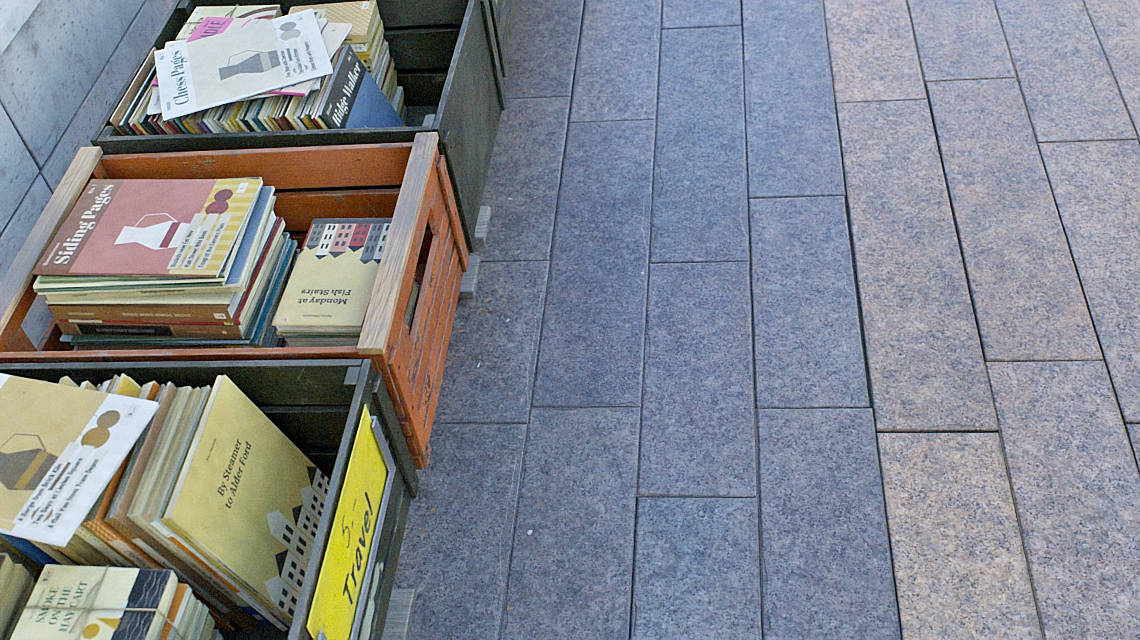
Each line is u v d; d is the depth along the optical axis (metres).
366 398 1.435
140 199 1.696
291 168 1.821
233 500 1.410
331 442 1.580
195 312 1.603
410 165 1.711
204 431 1.391
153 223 1.654
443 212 1.806
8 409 1.417
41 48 2.410
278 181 1.843
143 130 1.883
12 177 2.306
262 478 1.471
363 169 1.810
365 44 2.019
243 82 1.864
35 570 1.459
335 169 1.815
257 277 1.670
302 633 1.210
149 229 1.645
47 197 2.424
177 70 1.912
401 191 1.671
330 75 1.905
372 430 1.443
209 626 1.390
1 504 1.314
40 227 1.712
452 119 1.855
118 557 1.389
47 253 1.634
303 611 1.216
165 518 1.310
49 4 2.441
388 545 1.532
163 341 1.668
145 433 1.407
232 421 1.443
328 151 1.789
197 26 2.077
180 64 1.924
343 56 1.934
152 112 1.859
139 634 1.249
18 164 2.326
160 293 1.611
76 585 1.302
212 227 1.632
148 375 1.505
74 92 2.529
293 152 1.796
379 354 1.477
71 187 1.771
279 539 1.473
